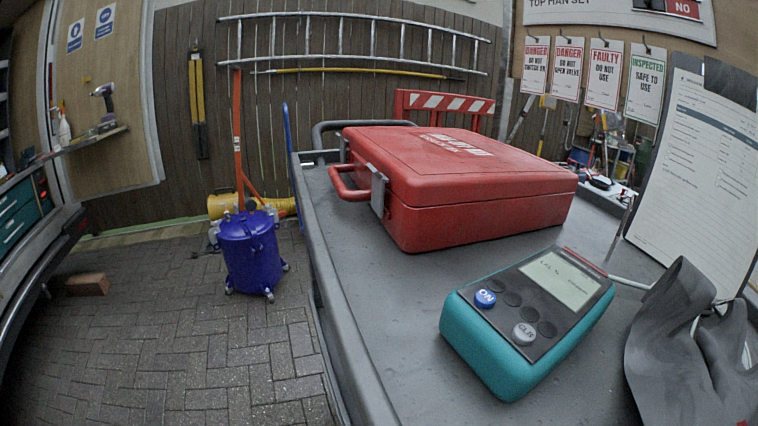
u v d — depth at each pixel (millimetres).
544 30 405
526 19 429
